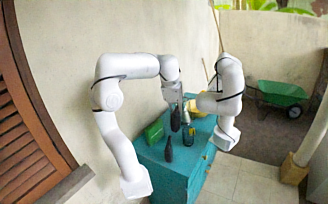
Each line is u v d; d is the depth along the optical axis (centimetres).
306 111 195.0
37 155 40.8
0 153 28.7
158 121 80.2
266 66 221.0
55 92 44.2
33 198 37.1
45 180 42.6
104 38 57.9
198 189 104.6
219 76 65.5
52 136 45.1
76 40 47.1
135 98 83.8
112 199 78.5
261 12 184.9
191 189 77.8
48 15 35.3
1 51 25.6
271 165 134.9
